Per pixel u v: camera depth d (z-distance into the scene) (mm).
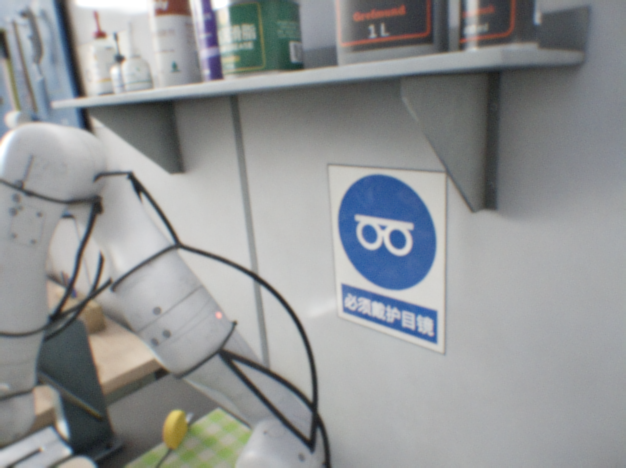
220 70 639
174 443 965
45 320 529
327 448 539
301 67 577
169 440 963
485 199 554
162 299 489
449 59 337
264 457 497
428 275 643
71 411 931
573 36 446
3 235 468
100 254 564
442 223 606
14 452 925
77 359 924
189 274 522
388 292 702
